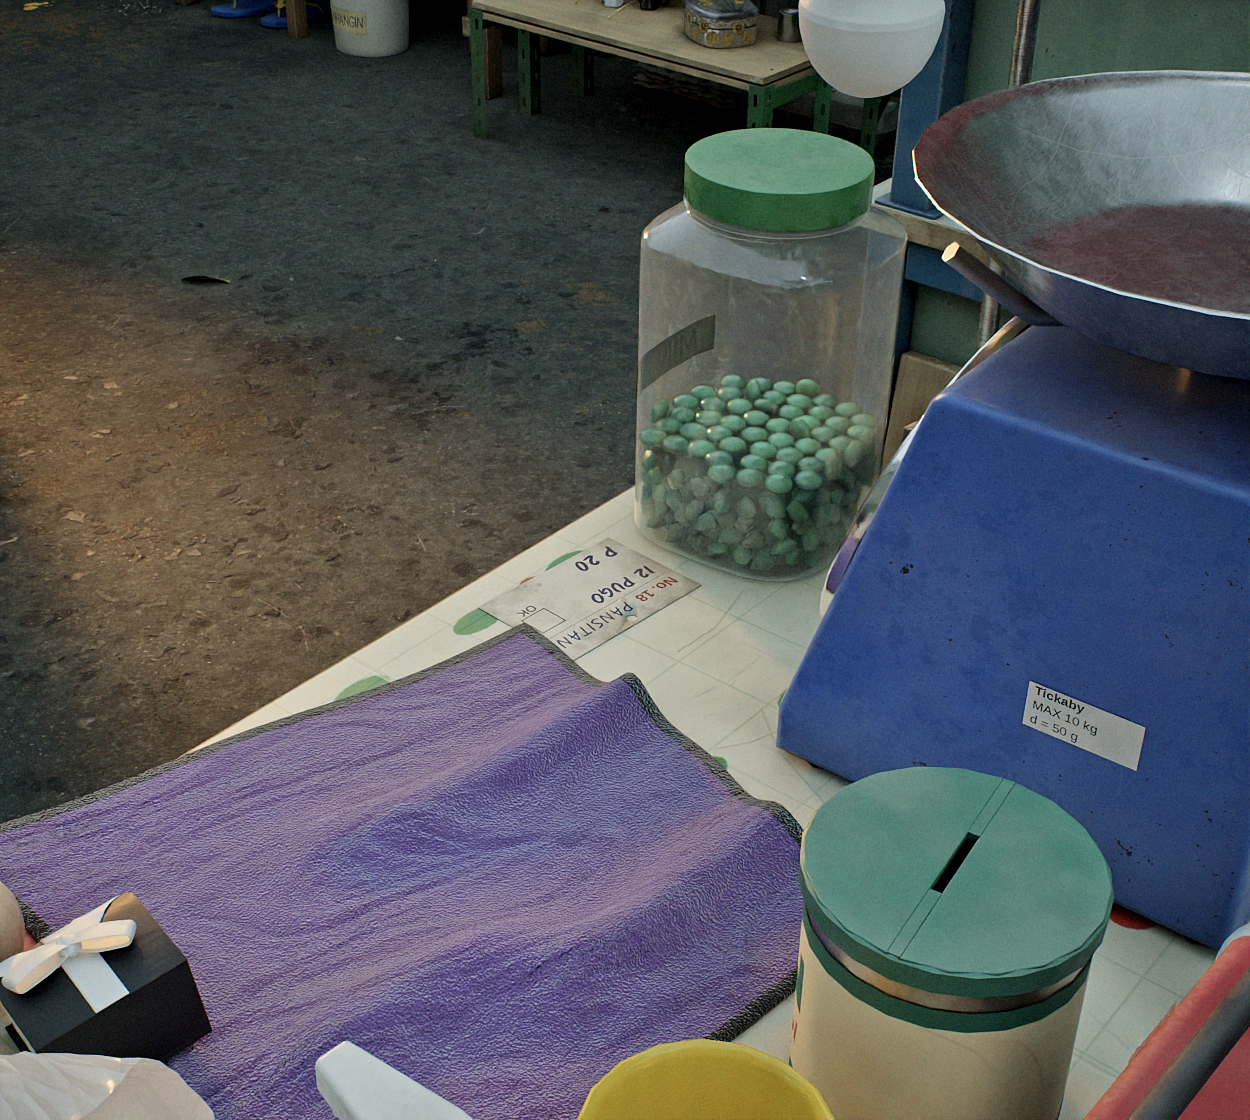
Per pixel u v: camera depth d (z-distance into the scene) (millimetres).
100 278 2984
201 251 3092
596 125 3699
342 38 4034
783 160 913
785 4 3836
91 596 2195
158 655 2095
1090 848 622
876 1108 617
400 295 2965
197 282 2983
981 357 753
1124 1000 725
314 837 783
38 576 2229
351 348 2793
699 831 795
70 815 799
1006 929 588
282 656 2099
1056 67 1101
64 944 661
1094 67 1086
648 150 3583
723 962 732
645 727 857
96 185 3331
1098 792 740
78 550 2281
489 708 872
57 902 753
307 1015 697
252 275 3014
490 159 3515
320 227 3199
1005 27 1111
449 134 3628
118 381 2675
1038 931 587
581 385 2709
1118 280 716
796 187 882
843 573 780
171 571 2246
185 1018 674
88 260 3044
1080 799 747
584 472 2485
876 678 786
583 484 2457
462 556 2293
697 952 736
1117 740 722
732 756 849
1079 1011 620
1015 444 690
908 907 595
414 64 4001
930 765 789
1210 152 791
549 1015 704
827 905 594
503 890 765
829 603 801
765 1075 583
